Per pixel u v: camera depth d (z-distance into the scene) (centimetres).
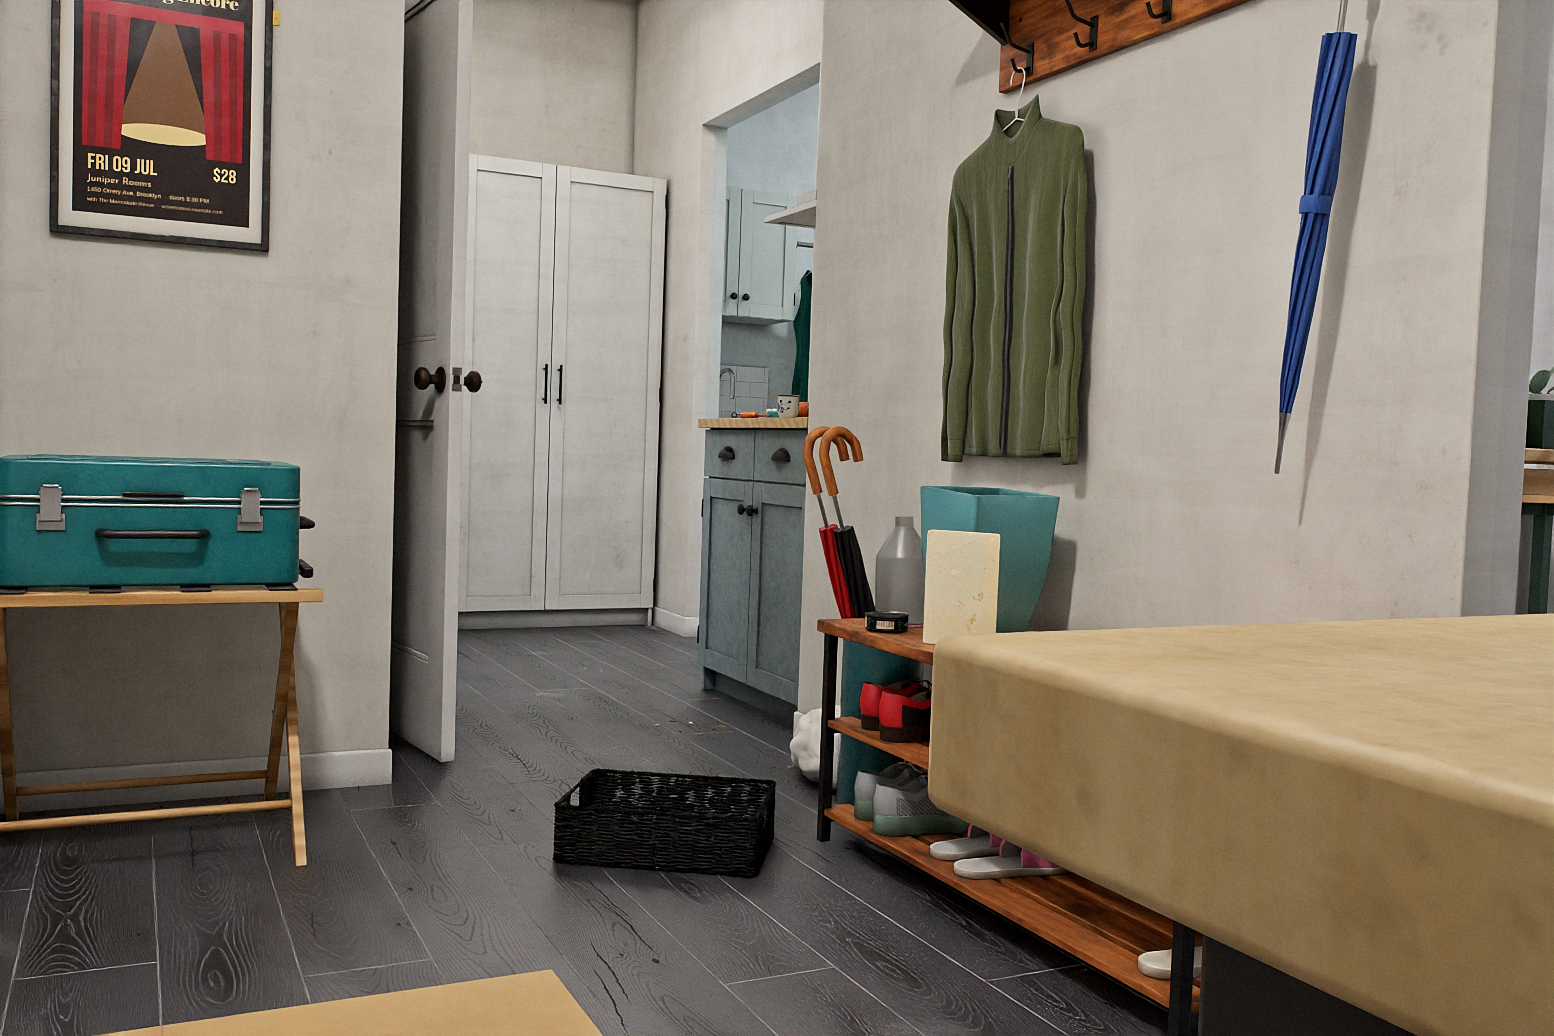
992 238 277.1
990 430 275.9
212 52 280.6
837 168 349.1
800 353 653.0
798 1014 188.9
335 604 299.1
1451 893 12.6
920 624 268.9
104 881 233.7
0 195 265.9
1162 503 237.7
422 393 335.1
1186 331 232.7
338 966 200.1
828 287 352.8
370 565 301.9
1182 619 232.8
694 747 354.2
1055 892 224.8
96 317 274.7
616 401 575.7
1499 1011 12.1
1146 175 242.4
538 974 198.3
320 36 290.6
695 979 200.0
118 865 242.5
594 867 251.1
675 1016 186.8
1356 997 13.6
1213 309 227.0
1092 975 207.1
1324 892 13.9
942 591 241.2
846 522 342.5
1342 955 13.7
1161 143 238.9
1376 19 197.8
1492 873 12.2
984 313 279.3
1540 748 13.7
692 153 558.4
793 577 378.2
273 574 243.4
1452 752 13.3
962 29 296.9
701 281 553.4
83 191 271.6
